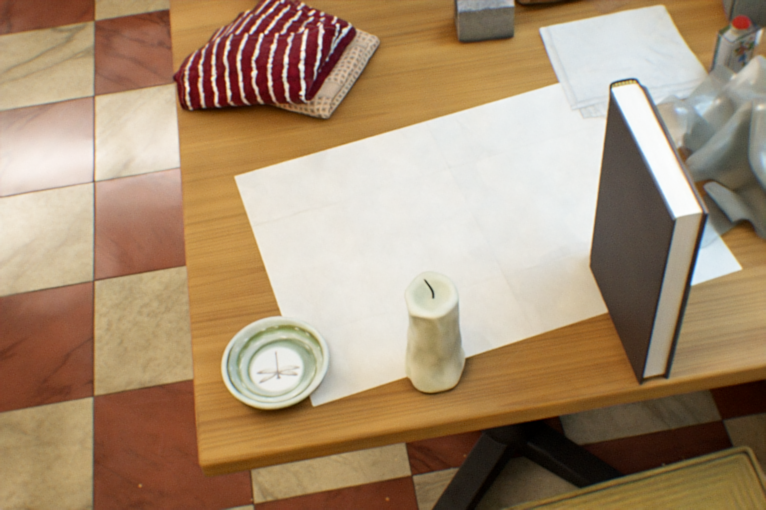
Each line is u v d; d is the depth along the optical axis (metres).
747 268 1.041
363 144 1.175
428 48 1.262
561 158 1.143
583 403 0.977
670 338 0.930
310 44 1.187
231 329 1.039
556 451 1.700
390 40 1.275
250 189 1.147
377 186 1.137
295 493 1.748
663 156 0.839
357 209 1.120
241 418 0.979
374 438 0.966
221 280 1.076
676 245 0.829
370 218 1.111
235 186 1.151
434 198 1.121
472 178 1.135
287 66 1.172
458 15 1.230
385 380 0.992
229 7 1.332
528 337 1.010
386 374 0.996
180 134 1.204
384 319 1.034
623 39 1.242
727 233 1.068
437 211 1.111
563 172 1.131
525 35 1.264
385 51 1.264
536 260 1.064
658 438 1.764
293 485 1.757
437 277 0.917
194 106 1.215
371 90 1.226
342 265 1.077
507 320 1.023
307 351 1.005
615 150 0.896
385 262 1.075
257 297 1.060
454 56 1.251
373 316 1.037
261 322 1.013
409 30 1.283
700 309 1.016
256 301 1.057
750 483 1.210
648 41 1.237
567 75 1.214
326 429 0.966
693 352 0.989
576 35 1.251
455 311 0.911
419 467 1.761
